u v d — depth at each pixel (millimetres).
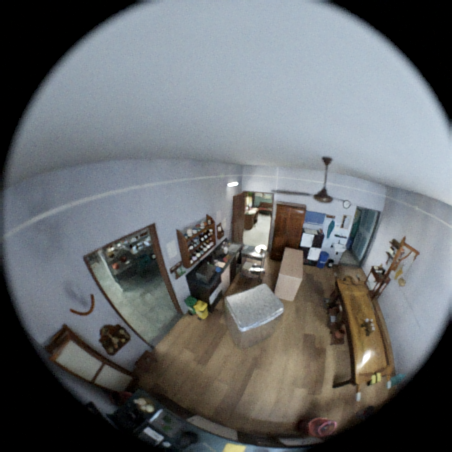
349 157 828
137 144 675
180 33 59
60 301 413
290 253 3368
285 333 1974
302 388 875
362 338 945
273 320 1605
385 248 2300
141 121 366
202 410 627
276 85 218
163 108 313
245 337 1532
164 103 283
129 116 295
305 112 333
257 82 215
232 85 233
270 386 1035
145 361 1145
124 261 2878
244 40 88
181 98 275
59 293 430
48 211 400
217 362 1487
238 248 3388
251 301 1804
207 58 132
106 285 2590
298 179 3594
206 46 100
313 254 3717
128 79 127
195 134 680
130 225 1287
